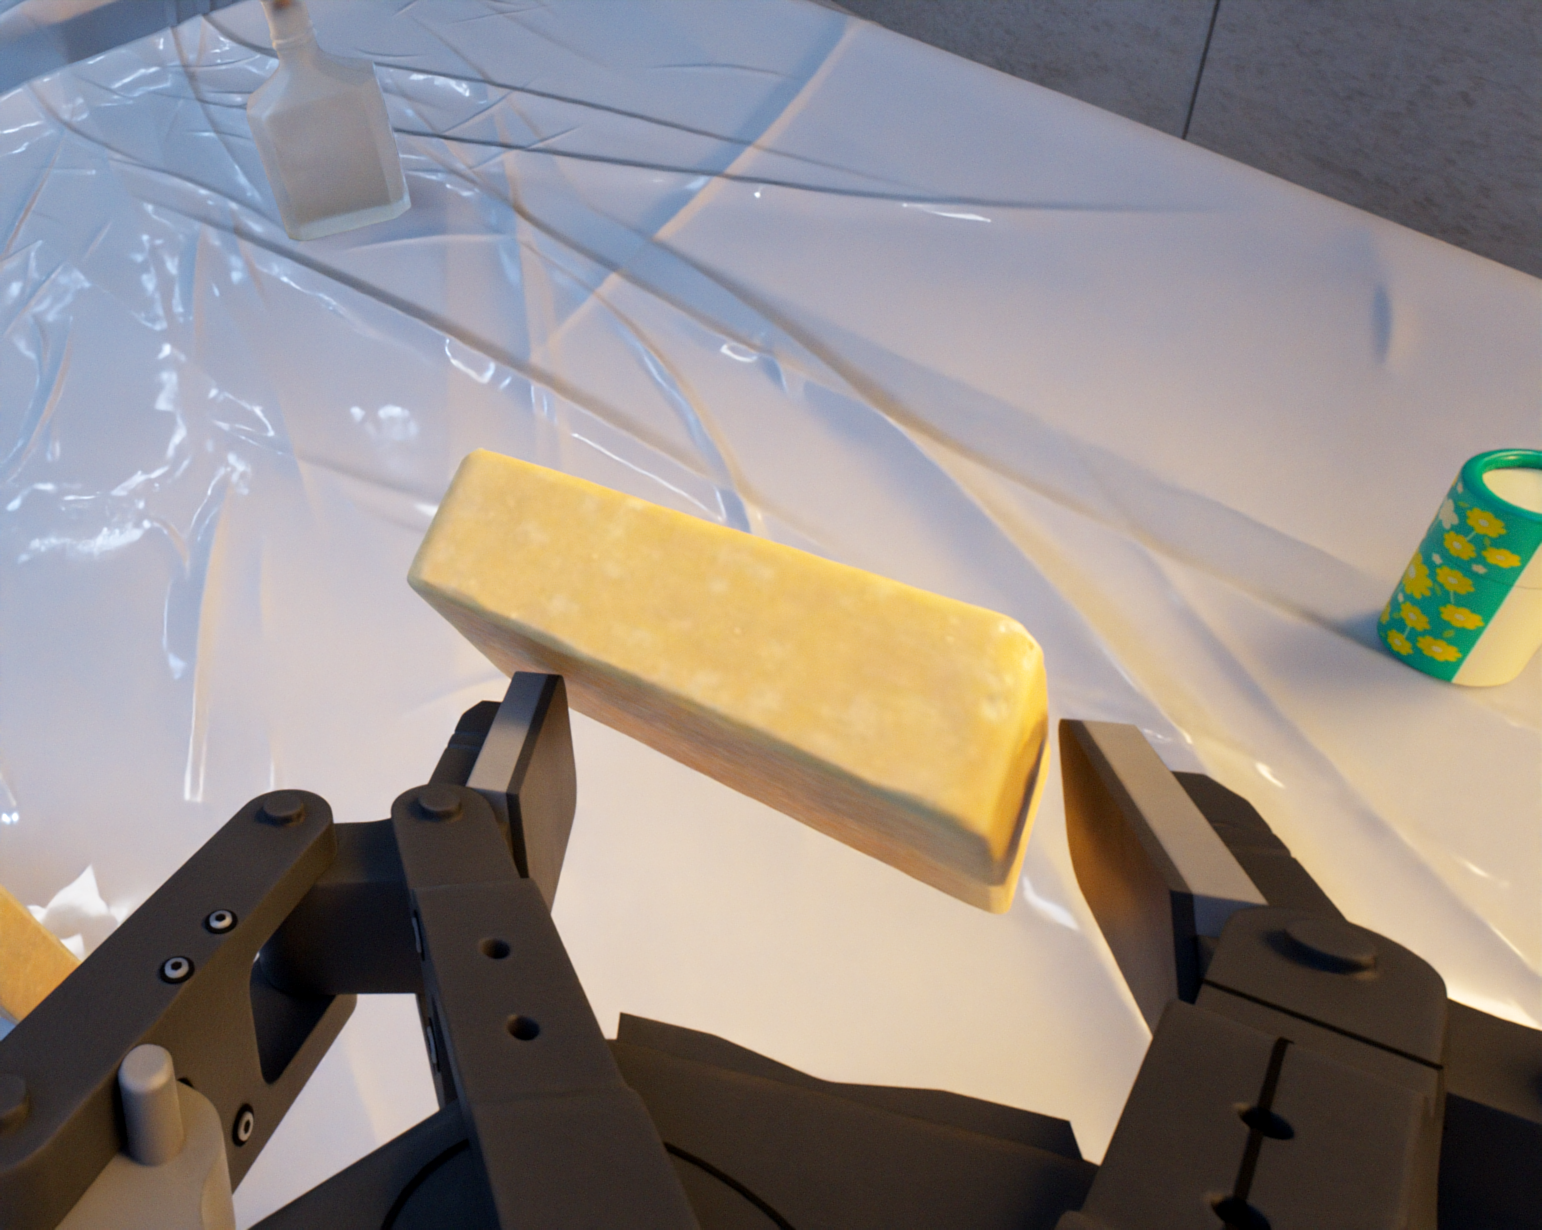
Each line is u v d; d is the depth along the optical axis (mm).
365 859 120
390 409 483
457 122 679
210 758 372
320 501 452
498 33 763
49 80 978
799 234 478
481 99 691
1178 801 104
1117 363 366
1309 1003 78
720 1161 73
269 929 108
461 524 150
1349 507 303
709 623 125
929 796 105
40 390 603
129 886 345
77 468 533
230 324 586
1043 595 312
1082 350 376
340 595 409
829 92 540
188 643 416
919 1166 71
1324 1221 58
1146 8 908
